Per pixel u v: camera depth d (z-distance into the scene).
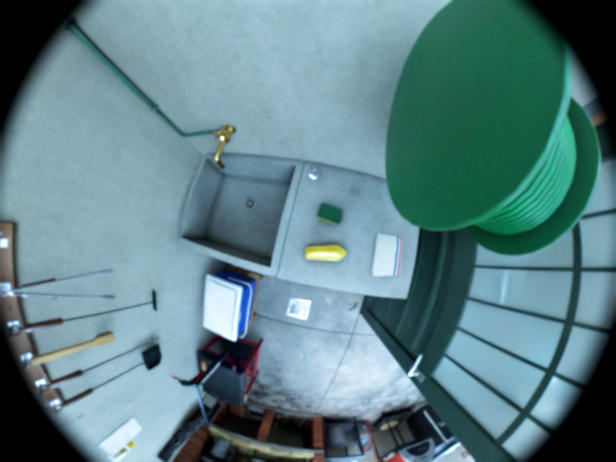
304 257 0.647
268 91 0.327
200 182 0.750
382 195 0.669
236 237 0.902
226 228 0.912
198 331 0.934
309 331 1.393
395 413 1.055
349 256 0.641
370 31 0.109
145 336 0.398
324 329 1.391
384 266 0.616
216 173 0.871
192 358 0.783
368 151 0.526
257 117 0.449
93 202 0.180
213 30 0.101
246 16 0.087
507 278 0.189
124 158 0.278
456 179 0.088
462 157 0.078
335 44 0.161
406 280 0.614
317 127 0.466
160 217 0.569
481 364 0.139
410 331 0.605
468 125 0.062
